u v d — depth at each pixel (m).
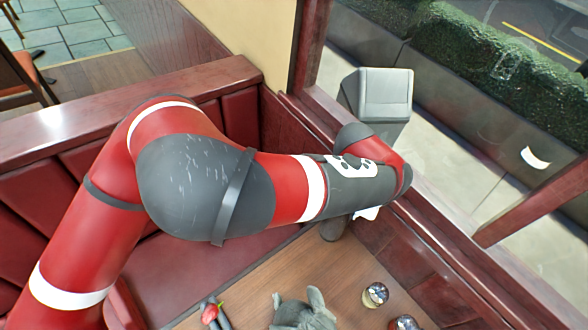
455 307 0.734
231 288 0.809
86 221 0.354
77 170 0.767
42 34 2.591
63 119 0.716
